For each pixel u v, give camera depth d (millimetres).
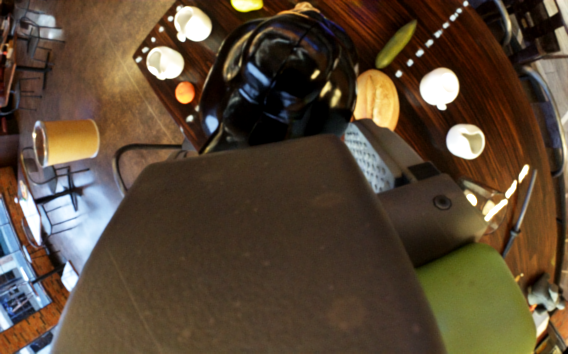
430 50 426
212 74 100
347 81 87
